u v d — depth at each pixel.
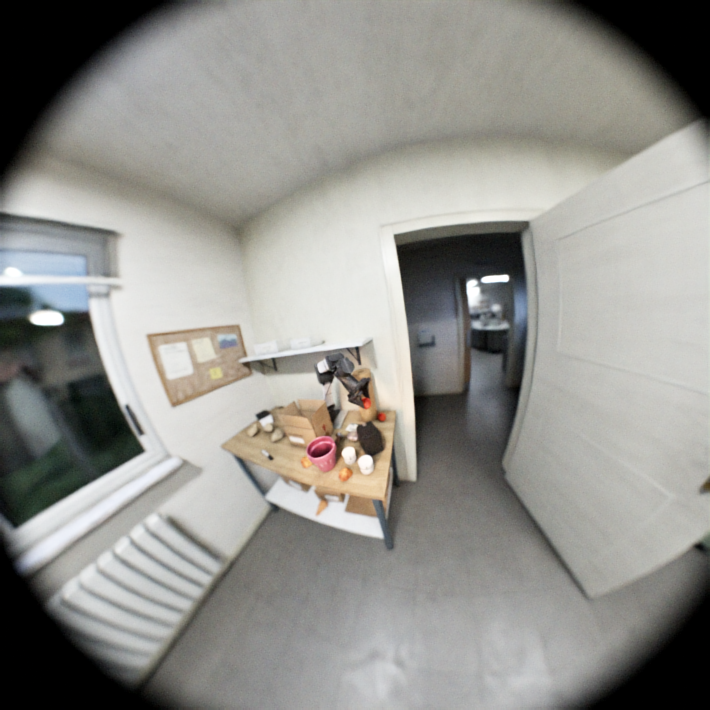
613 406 0.290
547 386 0.626
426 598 0.384
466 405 2.141
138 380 0.403
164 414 0.499
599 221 0.229
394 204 0.693
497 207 0.548
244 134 0.324
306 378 1.152
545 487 0.557
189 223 0.578
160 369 0.507
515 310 1.960
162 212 0.412
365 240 0.790
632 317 0.215
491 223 0.606
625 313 0.236
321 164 0.625
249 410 1.050
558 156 0.329
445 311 2.279
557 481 0.491
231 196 0.634
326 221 0.804
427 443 1.600
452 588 0.400
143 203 0.305
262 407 1.178
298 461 0.653
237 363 0.996
